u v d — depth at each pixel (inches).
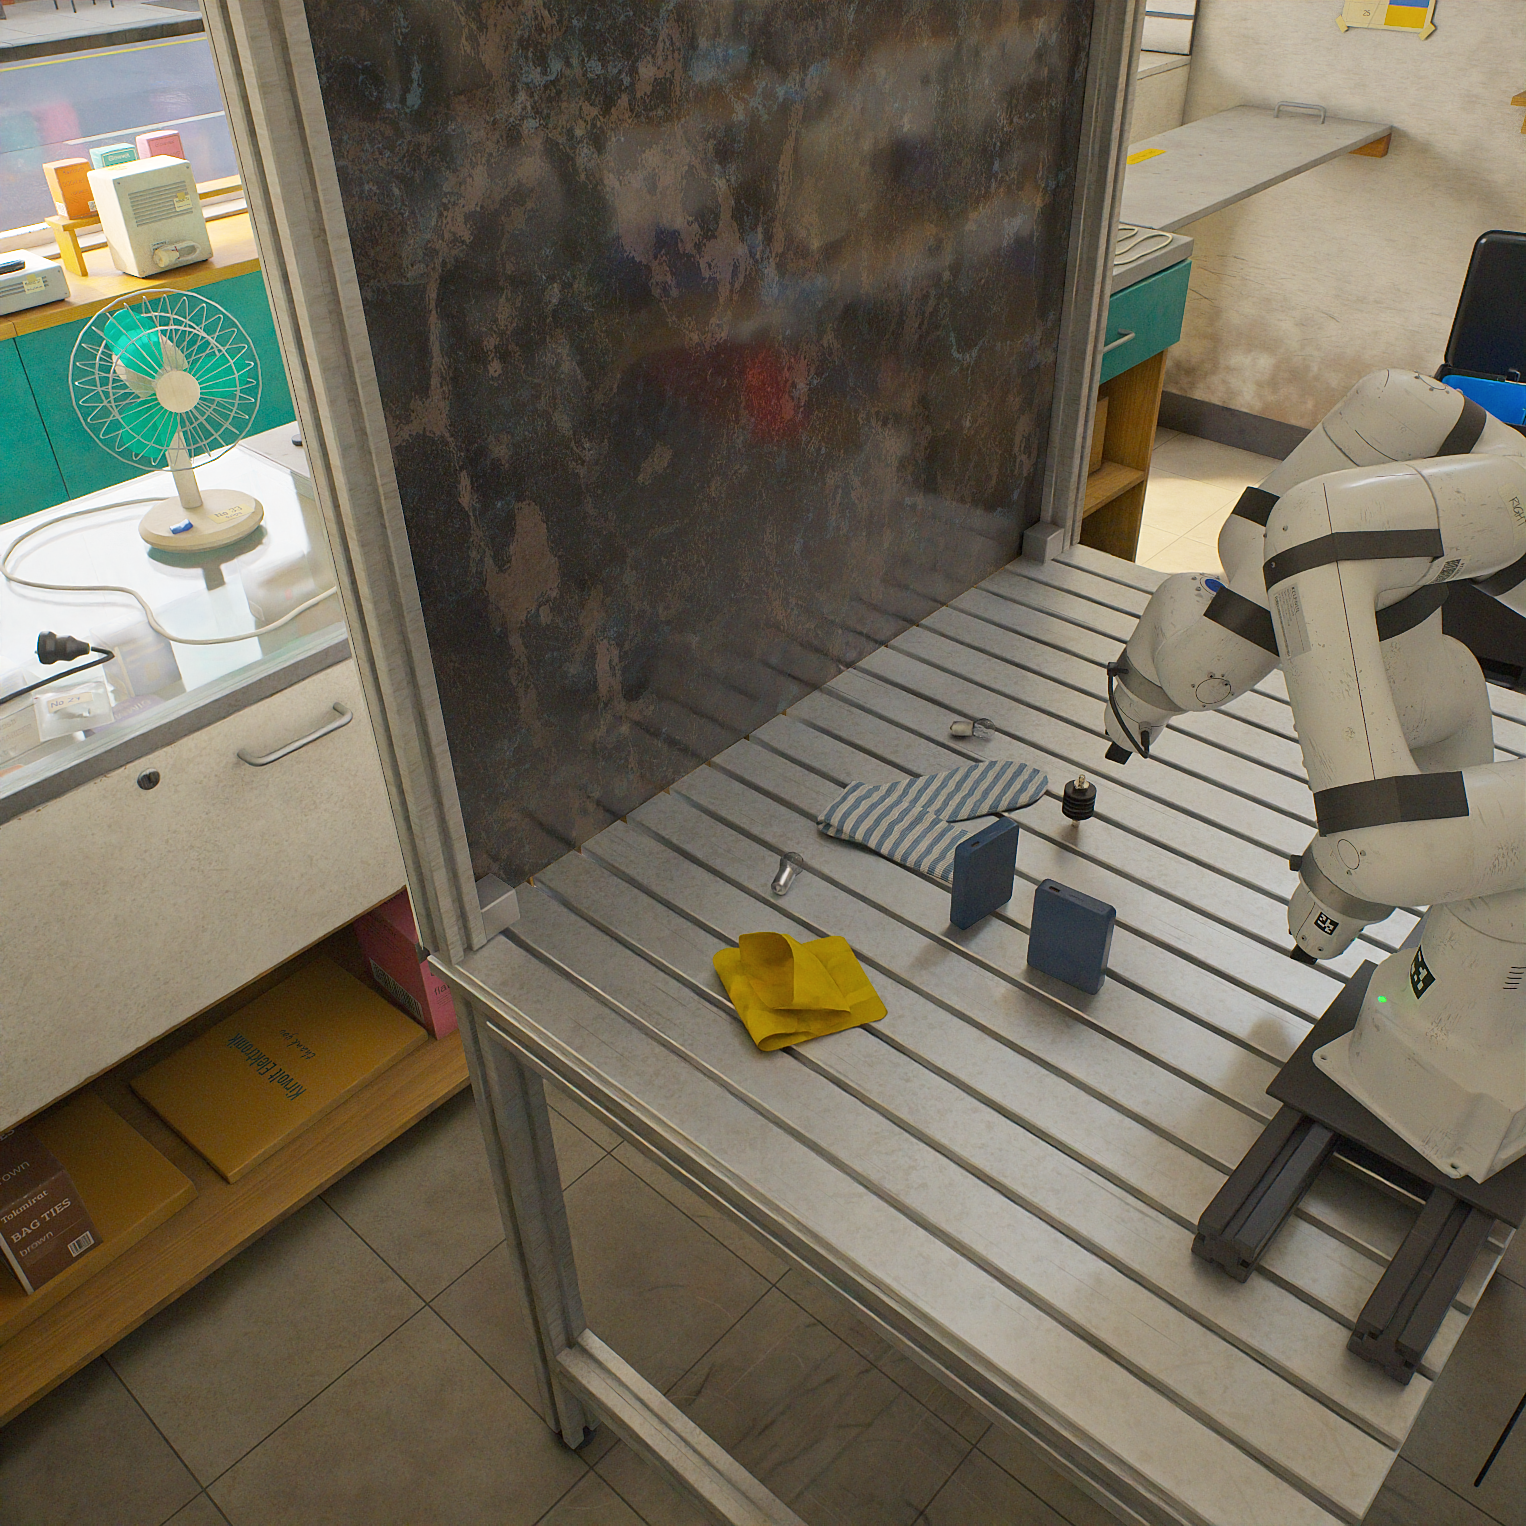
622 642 49.64
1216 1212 36.78
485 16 36.06
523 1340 71.36
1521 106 124.29
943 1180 39.70
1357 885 33.63
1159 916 48.35
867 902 49.73
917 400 57.75
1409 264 136.71
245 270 125.46
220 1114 76.75
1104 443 116.59
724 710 55.93
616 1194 78.43
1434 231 133.82
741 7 42.43
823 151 47.65
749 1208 40.21
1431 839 32.07
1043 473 68.44
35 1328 67.36
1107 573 68.22
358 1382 69.72
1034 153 57.22
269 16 30.76
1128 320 100.88
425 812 43.35
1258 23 136.07
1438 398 39.77
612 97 40.10
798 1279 73.82
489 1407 68.51
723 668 54.79
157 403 65.23
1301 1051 40.89
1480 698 39.16
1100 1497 35.17
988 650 62.76
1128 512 118.09
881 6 47.04
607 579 47.78
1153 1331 35.80
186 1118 76.58
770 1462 65.99
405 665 40.91
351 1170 80.19
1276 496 42.19
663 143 42.19
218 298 125.63
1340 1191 39.09
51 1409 68.96
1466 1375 68.65
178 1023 62.58
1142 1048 43.57
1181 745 56.49
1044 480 68.70
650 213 42.87
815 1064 43.52
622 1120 44.74
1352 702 32.60
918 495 60.63
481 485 41.99
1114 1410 34.13
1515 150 126.16
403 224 36.60
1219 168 120.10
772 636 56.46
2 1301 67.23
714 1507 55.83
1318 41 133.15
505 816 48.53
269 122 31.32
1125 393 113.08
